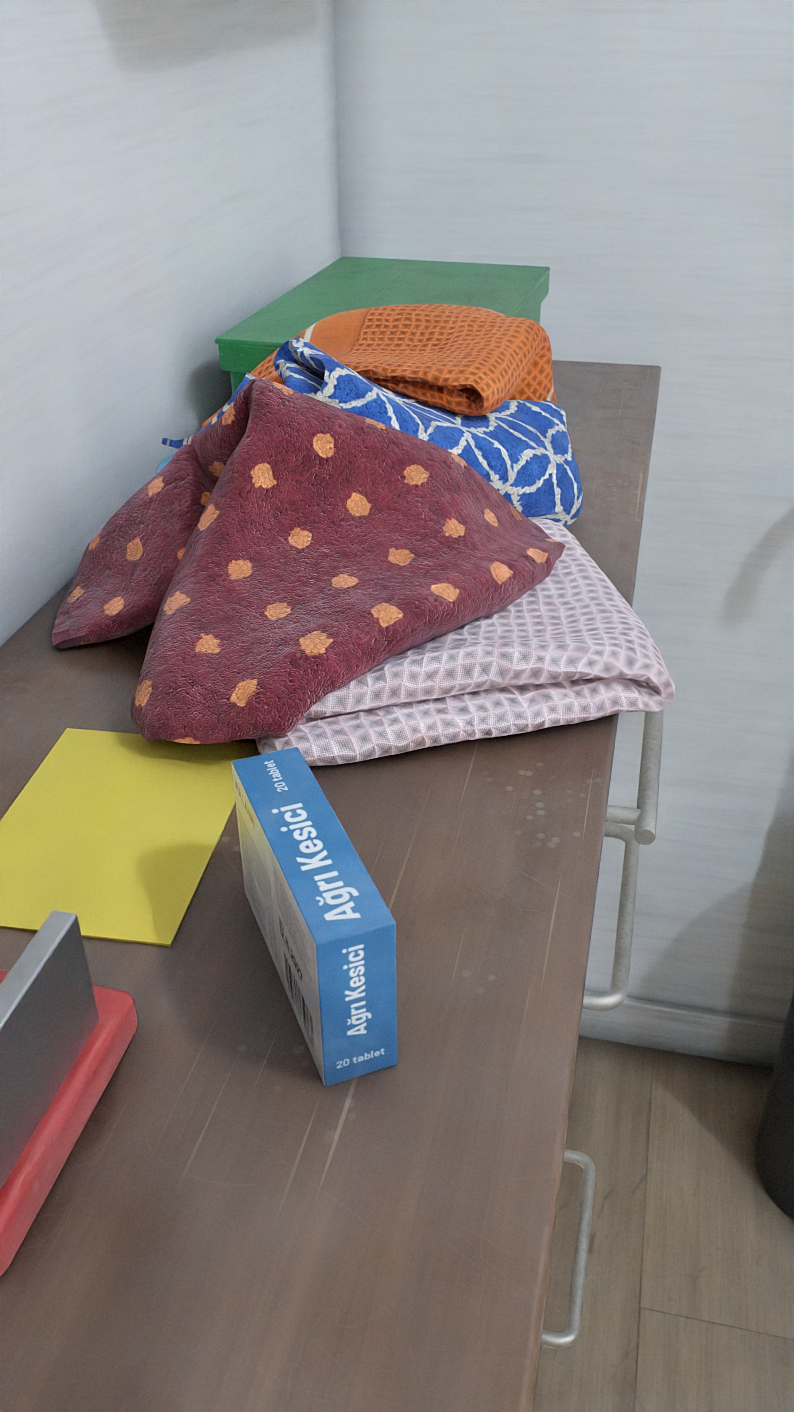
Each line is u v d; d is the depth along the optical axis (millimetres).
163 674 490
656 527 1182
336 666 486
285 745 485
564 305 1086
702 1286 1282
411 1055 361
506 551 563
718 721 1286
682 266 1045
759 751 1294
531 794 475
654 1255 1314
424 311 702
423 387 640
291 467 536
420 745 493
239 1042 366
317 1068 355
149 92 682
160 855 442
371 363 641
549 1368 1208
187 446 584
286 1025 372
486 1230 310
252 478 530
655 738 656
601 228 1043
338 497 546
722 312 1058
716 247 1030
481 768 490
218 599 513
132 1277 300
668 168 1005
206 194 780
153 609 564
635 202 1025
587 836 451
